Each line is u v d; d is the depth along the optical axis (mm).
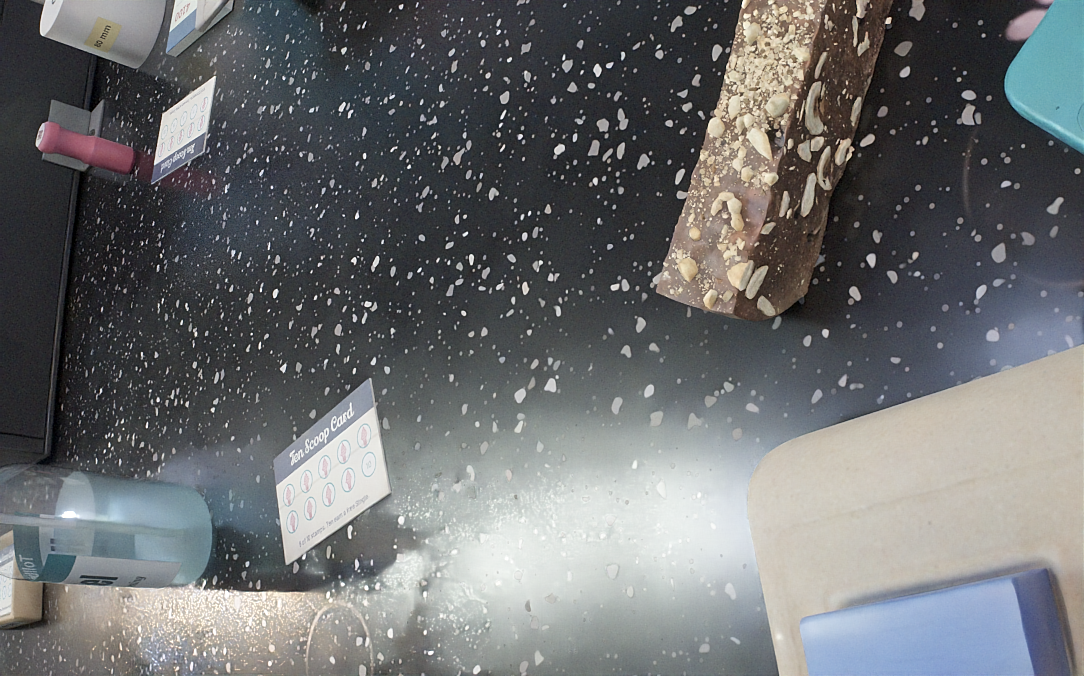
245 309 525
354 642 396
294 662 426
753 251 254
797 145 256
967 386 226
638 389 313
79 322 736
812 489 239
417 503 383
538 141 373
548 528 329
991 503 207
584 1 370
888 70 268
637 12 347
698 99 318
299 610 430
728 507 279
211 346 547
